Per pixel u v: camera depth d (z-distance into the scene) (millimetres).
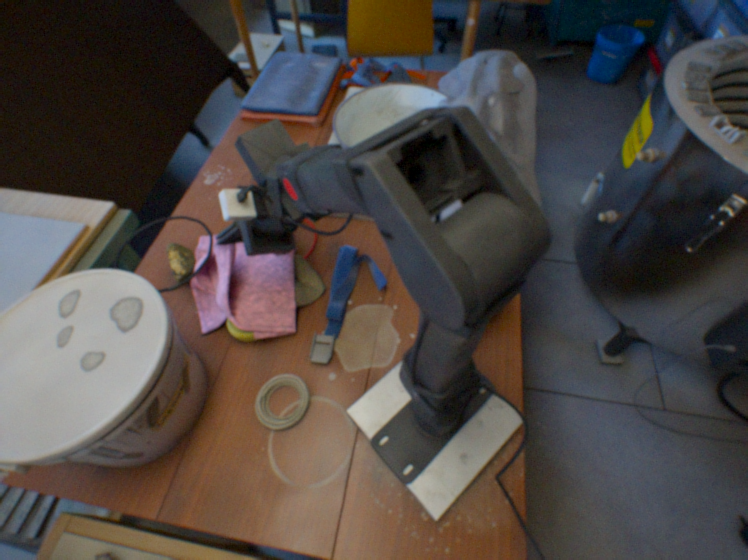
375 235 786
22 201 831
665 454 1301
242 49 2507
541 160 2162
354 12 1760
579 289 1673
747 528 1154
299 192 395
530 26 2938
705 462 1285
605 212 1316
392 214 235
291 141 497
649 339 1316
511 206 252
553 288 1678
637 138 1158
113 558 551
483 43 2935
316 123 989
